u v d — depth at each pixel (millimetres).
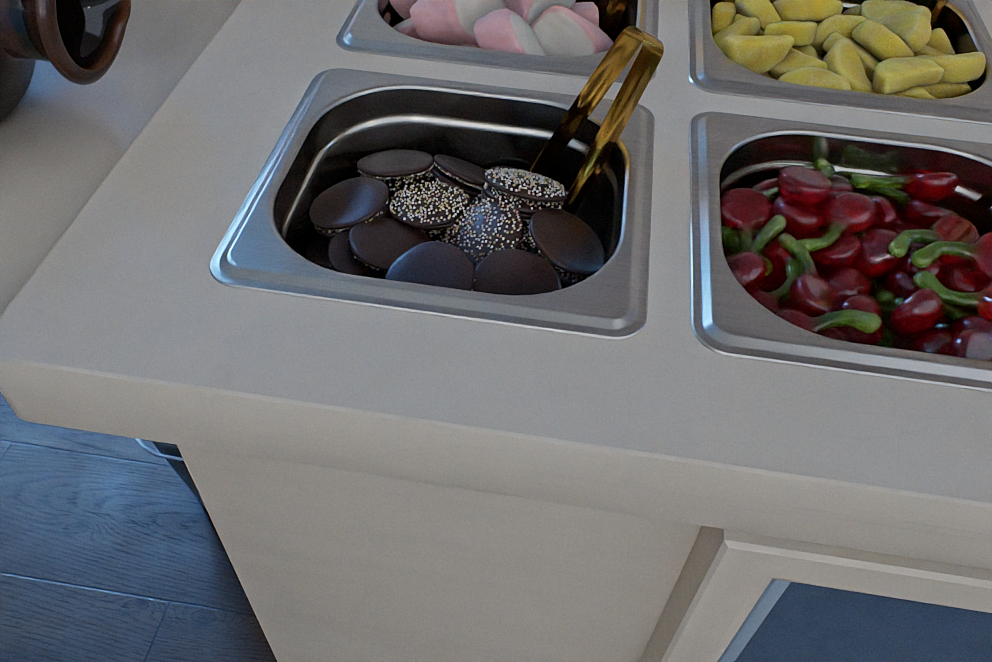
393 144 428
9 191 377
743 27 461
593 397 287
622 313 309
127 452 1191
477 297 312
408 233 375
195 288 315
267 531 426
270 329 303
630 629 448
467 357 297
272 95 405
